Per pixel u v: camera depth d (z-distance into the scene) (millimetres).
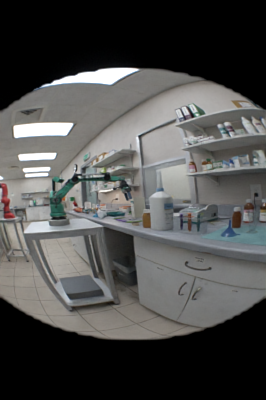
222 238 439
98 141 2584
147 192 1627
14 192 5854
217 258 393
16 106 691
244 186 795
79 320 544
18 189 5976
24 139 2042
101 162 2117
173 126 1174
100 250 842
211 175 905
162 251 605
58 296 674
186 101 928
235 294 288
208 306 363
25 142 2208
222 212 939
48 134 2169
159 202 652
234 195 869
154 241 642
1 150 2118
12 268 1286
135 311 768
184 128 968
